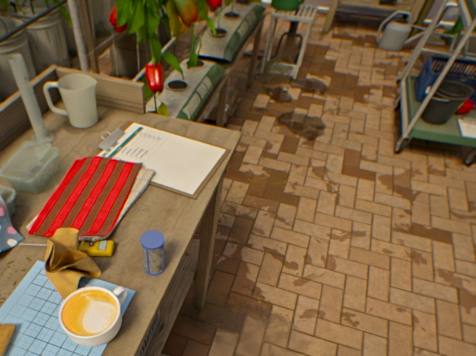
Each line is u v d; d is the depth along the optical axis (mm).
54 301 622
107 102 999
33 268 664
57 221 727
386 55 3223
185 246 705
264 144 2389
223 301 1647
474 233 1927
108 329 521
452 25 3513
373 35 3476
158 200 783
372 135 2470
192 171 837
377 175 2212
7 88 1716
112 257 686
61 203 759
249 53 3181
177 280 1360
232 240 1871
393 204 2056
